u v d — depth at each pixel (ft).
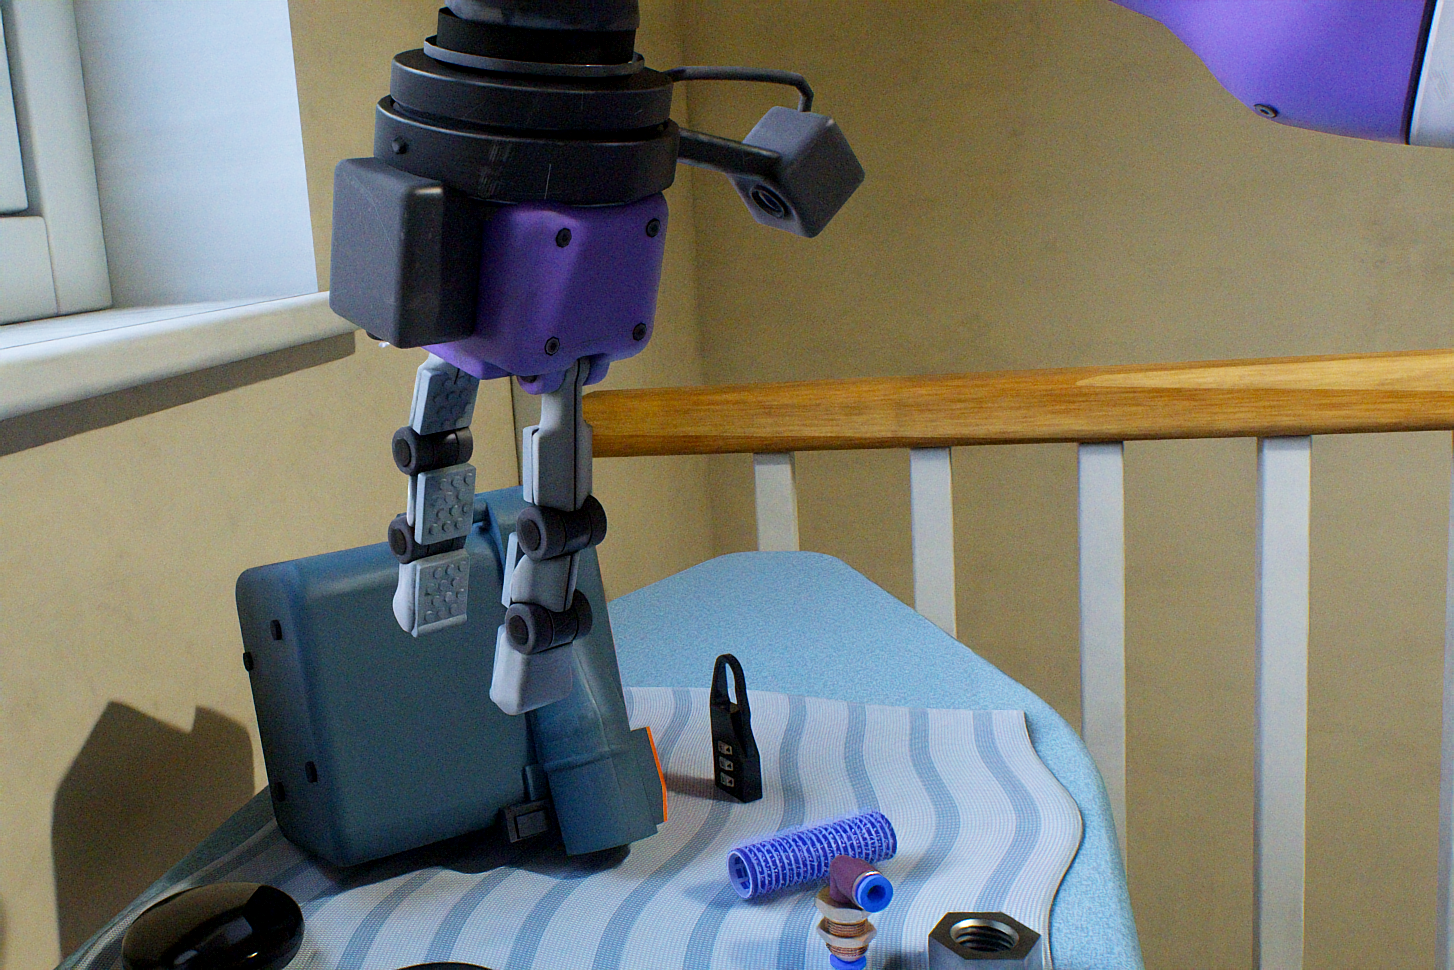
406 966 1.525
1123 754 3.798
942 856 1.790
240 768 2.580
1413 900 6.305
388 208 0.993
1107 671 3.770
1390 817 6.272
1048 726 2.181
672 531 6.185
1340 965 6.464
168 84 2.955
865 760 2.112
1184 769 6.535
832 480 6.838
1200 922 6.642
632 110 0.989
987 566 6.664
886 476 6.746
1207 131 6.003
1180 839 6.601
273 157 2.904
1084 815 1.871
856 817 1.764
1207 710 6.450
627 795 1.806
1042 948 1.553
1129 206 6.161
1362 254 5.894
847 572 3.161
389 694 1.797
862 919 1.523
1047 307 6.355
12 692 1.983
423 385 1.202
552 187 0.978
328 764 1.764
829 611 2.883
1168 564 6.388
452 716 1.826
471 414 1.244
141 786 2.278
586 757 1.806
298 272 2.935
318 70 2.954
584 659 1.855
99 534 2.186
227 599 2.550
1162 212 6.121
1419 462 5.968
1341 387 3.404
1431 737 6.154
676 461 6.300
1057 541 6.534
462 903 1.789
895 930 1.620
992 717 2.215
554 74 0.979
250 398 2.647
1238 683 6.382
